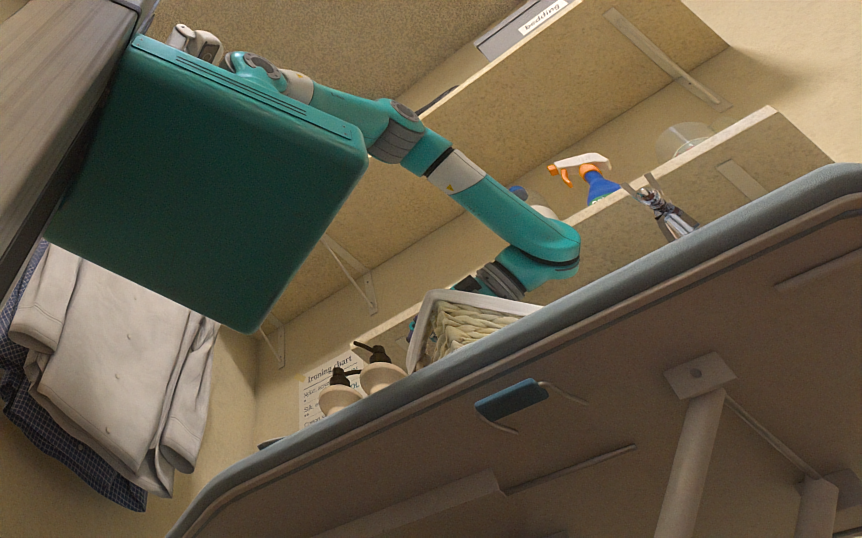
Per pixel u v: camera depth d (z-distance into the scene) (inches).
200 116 24.55
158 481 44.91
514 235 34.07
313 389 59.19
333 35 84.82
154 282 28.60
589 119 52.76
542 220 33.81
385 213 61.44
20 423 44.77
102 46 22.18
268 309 27.55
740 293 20.96
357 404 28.60
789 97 41.43
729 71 46.46
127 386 47.56
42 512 44.08
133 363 49.79
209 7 88.06
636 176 46.74
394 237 62.21
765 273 20.48
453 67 79.17
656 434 23.95
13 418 44.90
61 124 17.21
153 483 44.51
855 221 19.14
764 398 22.19
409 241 61.93
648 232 39.15
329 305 66.21
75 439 44.92
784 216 19.91
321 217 24.87
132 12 25.91
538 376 24.36
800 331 20.91
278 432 59.15
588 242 40.46
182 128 24.99
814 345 20.97
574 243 32.61
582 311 23.13
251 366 68.71
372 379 33.50
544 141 54.50
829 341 20.78
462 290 33.79
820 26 43.09
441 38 81.12
